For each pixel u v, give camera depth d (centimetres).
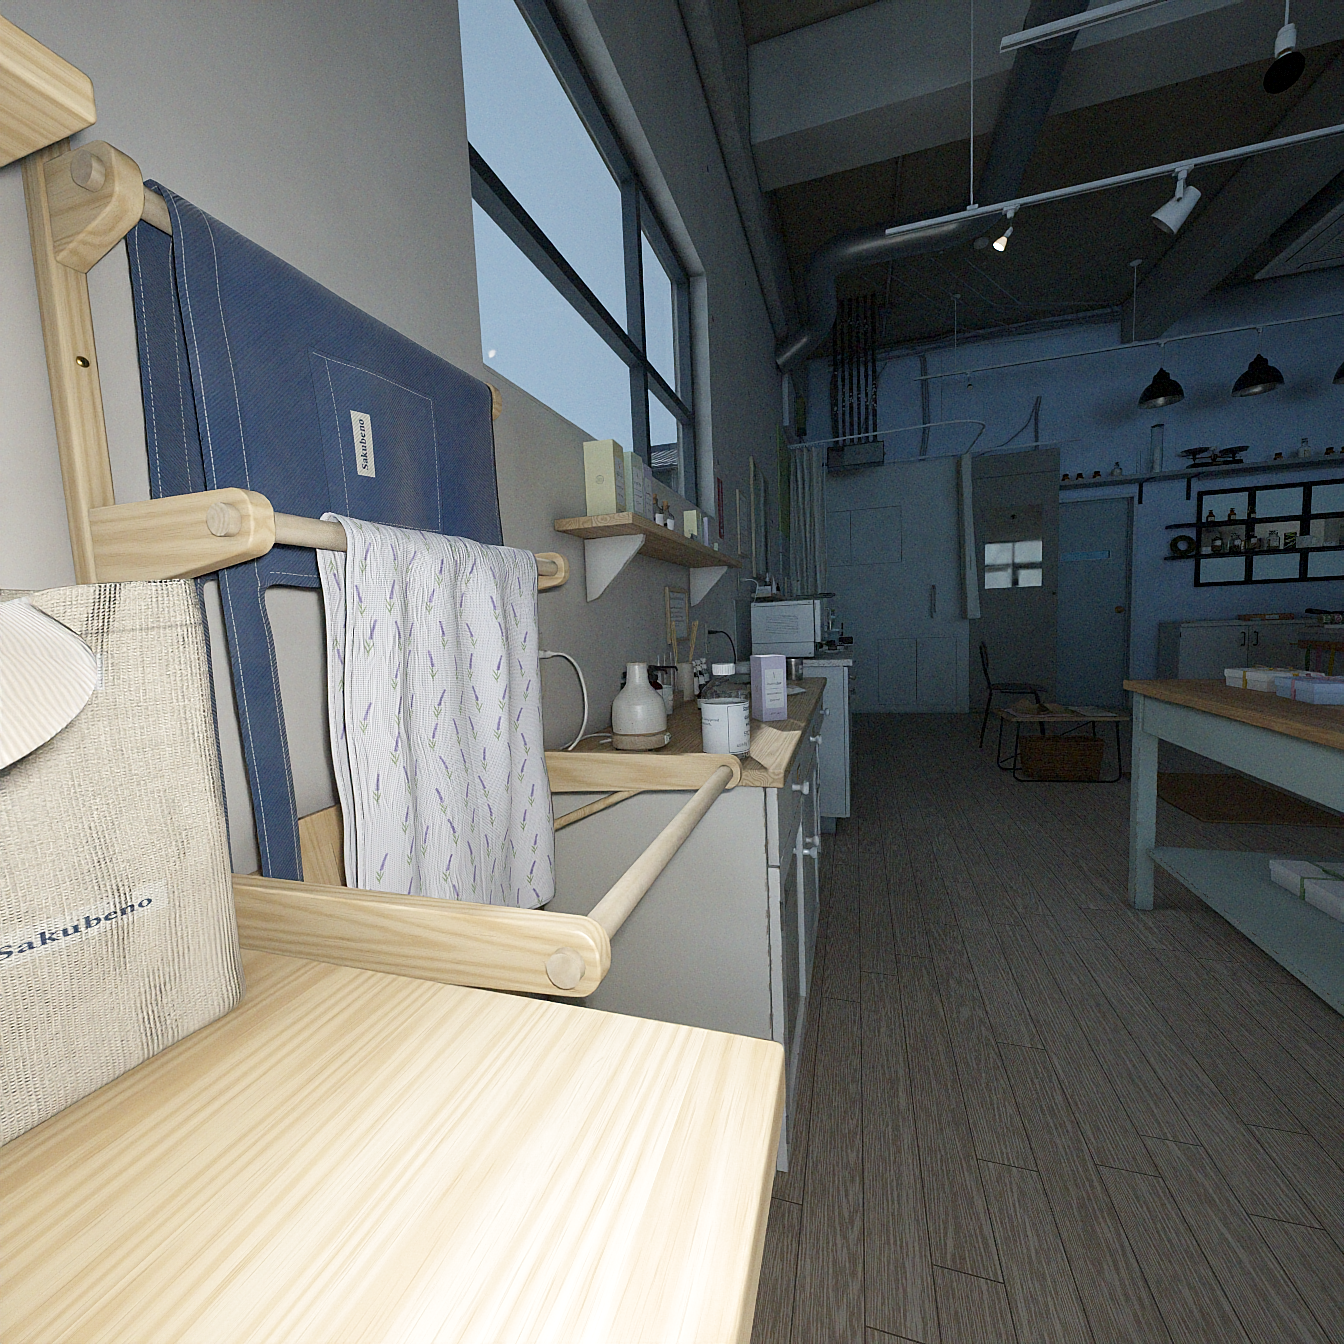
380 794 48.9
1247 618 532.8
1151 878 200.8
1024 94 246.4
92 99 29.0
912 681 611.3
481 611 63.5
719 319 265.8
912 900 216.4
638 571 161.7
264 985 34.1
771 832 95.6
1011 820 293.1
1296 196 362.4
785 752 104.3
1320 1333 84.6
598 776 82.2
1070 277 504.5
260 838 48.7
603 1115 24.0
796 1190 109.0
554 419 117.4
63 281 42.6
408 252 79.2
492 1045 28.3
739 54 267.6
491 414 79.8
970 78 261.5
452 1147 22.8
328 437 55.3
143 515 41.9
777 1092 25.2
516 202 118.3
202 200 54.1
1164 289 478.8
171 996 29.1
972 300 535.1
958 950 183.4
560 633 118.5
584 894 105.9
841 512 615.9
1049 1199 105.3
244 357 47.5
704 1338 16.4
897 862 249.8
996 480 570.4
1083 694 603.8
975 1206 104.7
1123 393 561.8
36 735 17.2
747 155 284.7
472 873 60.5
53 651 20.2
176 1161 22.7
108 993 26.7
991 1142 117.1
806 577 527.5
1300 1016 148.2
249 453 47.7
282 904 41.6
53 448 43.8
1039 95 245.8
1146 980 164.9
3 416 41.2
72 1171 22.5
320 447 54.5
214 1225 20.2
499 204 114.1
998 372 591.0
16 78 26.7
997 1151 115.1
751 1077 25.7
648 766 79.7
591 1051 27.6
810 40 279.1
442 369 70.1
